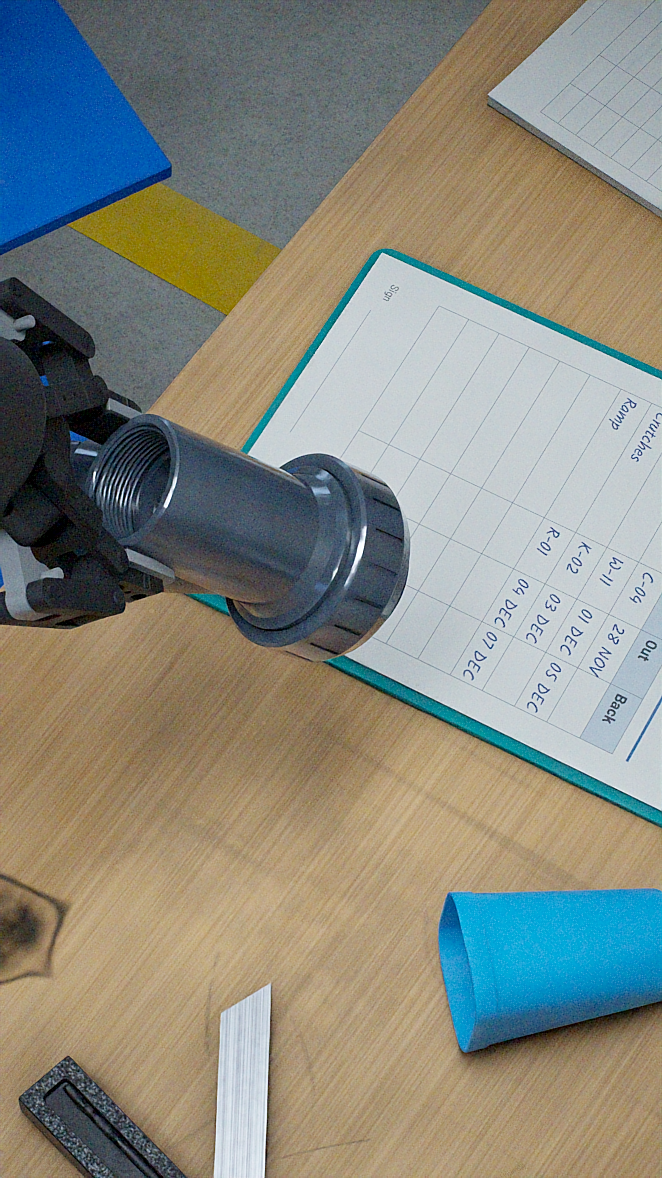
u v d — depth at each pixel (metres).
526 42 1.660
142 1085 1.364
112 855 1.420
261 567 1.244
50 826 1.427
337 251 1.590
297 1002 1.385
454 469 1.519
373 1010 1.383
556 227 1.599
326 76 2.661
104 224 2.580
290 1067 1.369
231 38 2.681
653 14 1.662
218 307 2.539
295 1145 1.351
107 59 2.668
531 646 1.470
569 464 1.521
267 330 1.565
